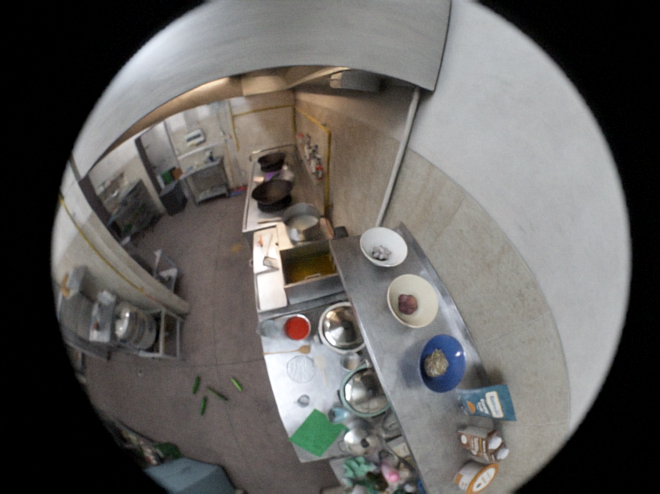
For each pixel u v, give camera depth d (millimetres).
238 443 842
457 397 262
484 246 281
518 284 208
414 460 180
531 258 179
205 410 975
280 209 1607
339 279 974
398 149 431
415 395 282
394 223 605
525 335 184
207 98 655
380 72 199
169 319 1479
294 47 127
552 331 122
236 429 949
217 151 2385
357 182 817
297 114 2209
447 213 363
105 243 421
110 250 484
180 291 1744
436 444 196
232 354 1452
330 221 1566
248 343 1559
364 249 459
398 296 411
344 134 795
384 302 416
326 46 138
